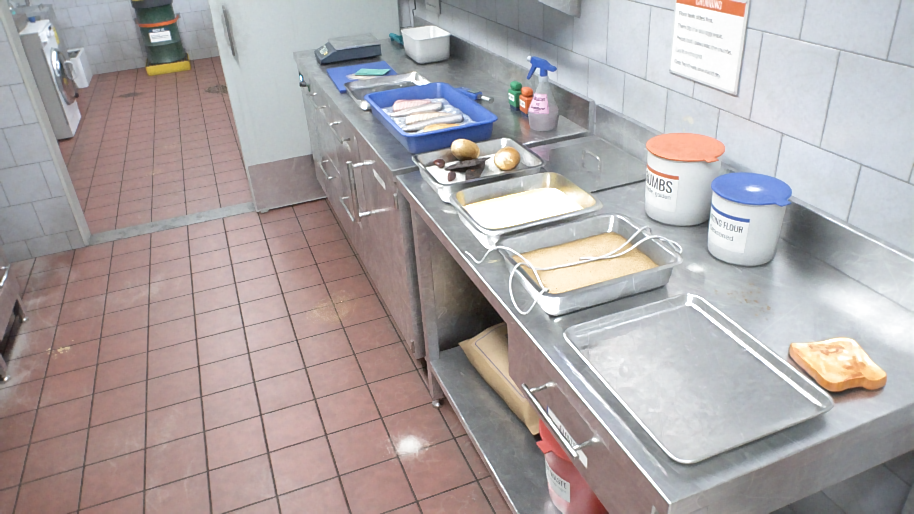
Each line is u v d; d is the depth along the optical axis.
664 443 1.007
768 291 1.341
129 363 2.749
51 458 2.303
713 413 1.055
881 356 1.148
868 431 1.031
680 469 0.965
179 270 3.402
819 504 1.626
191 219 3.917
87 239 3.711
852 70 1.276
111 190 4.392
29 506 2.122
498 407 2.076
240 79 3.565
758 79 1.503
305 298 3.098
